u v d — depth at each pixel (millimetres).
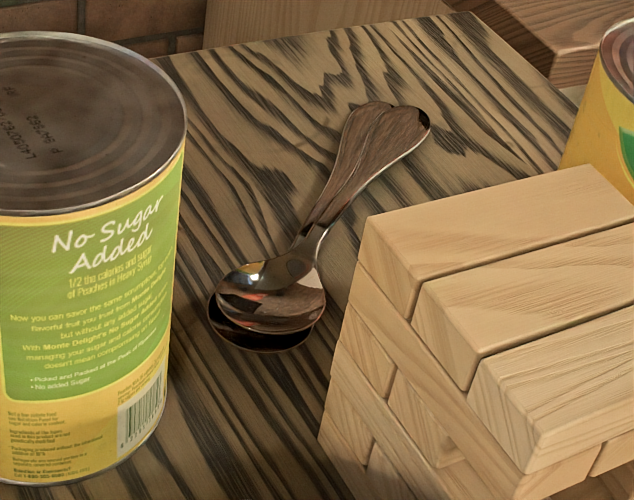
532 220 277
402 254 259
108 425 292
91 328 263
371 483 300
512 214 277
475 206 277
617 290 261
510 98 488
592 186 292
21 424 279
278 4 1077
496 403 235
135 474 306
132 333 276
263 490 309
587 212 283
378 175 416
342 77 478
